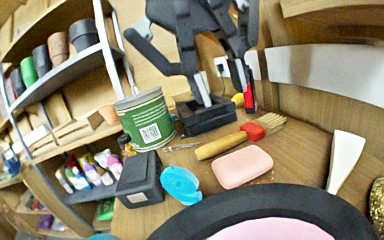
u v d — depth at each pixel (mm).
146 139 345
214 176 228
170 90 1057
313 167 169
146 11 89
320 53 187
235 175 186
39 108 752
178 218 123
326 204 80
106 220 891
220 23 99
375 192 57
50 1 460
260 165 190
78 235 634
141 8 787
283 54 286
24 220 437
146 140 346
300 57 241
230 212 121
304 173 168
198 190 207
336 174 112
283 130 289
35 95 499
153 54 106
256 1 96
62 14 401
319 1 65
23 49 367
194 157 292
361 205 70
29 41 363
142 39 98
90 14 582
